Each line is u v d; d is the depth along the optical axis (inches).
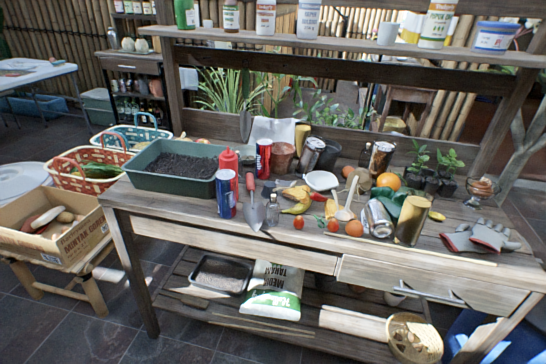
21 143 118.31
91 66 137.30
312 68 41.63
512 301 30.27
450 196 39.50
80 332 55.73
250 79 123.12
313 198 35.43
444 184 39.09
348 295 54.25
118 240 40.64
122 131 77.06
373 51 33.91
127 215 38.18
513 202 98.71
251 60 42.97
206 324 58.16
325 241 31.89
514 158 50.60
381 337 47.83
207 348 54.30
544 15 32.92
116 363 51.47
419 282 31.80
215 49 43.31
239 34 37.80
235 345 54.98
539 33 33.82
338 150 43.76
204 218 34.21
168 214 35.19
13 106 140.17
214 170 39.60
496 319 32.96
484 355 36.05
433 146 43.80
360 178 38.80
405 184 40.91
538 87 203.72
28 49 139.83
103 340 54.67
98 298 55.44
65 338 54.67
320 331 48.22
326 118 51.18
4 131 126.82
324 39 37.39
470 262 30.26
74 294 57.05
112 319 58.16
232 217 34.55
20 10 130.77
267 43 36.09
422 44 34.24
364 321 50.05
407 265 30.92
